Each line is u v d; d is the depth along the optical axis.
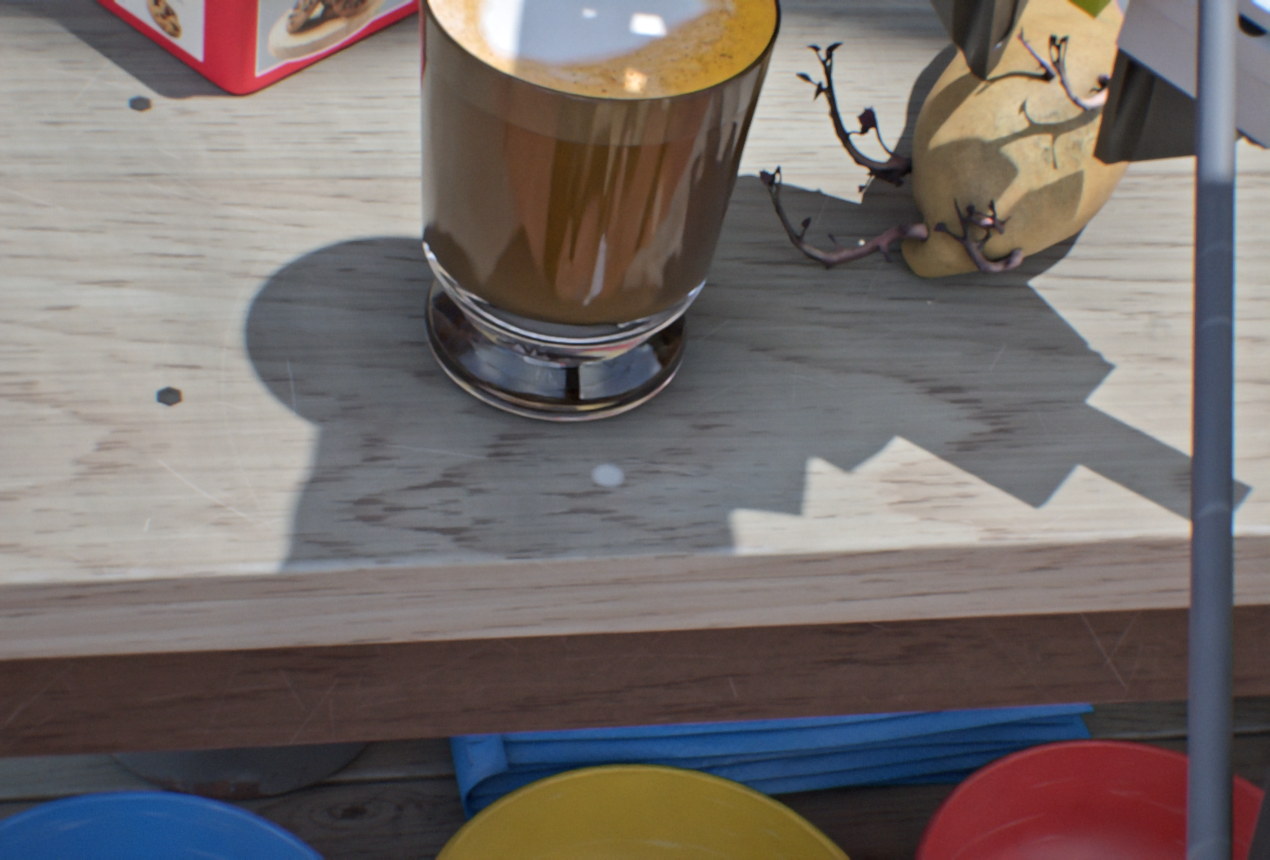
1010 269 0.695
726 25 0.585
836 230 0.698
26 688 0.673
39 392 0.620
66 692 0.677
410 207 0.684
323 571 0.593
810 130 0.728
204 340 0.639
